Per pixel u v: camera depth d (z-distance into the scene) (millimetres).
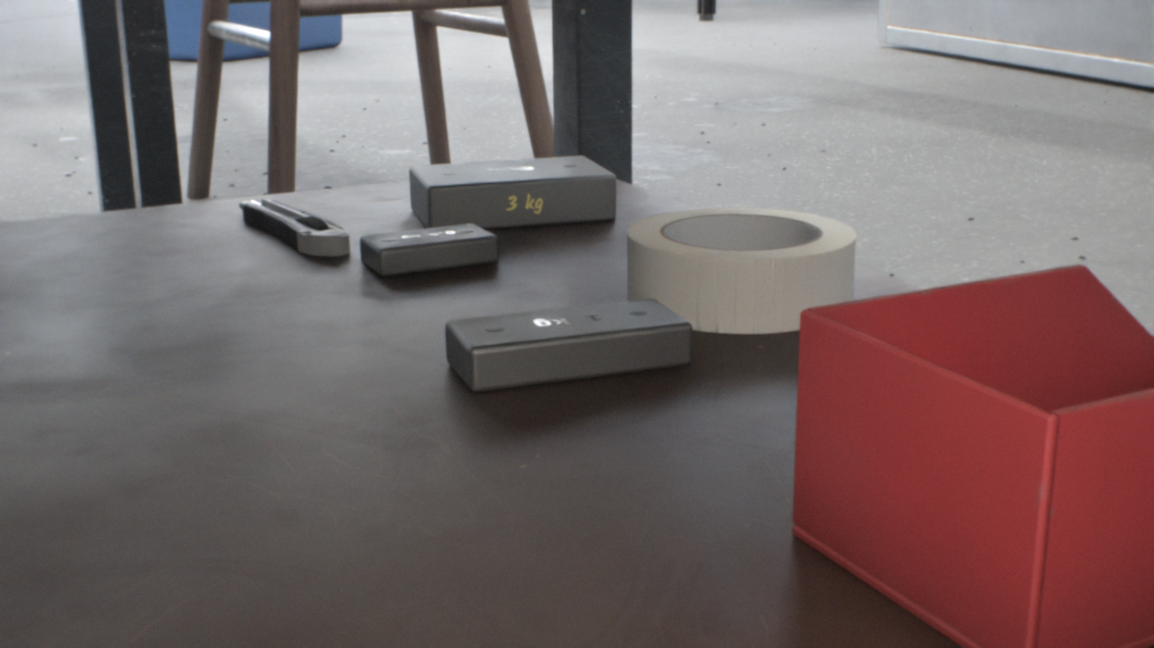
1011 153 1946
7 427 545
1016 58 2878
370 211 922
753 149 1996
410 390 582
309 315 690
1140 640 372
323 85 2767
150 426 545
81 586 416
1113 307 481
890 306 435
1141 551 362
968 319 452
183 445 525
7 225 896
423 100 1815
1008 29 2892
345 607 403
